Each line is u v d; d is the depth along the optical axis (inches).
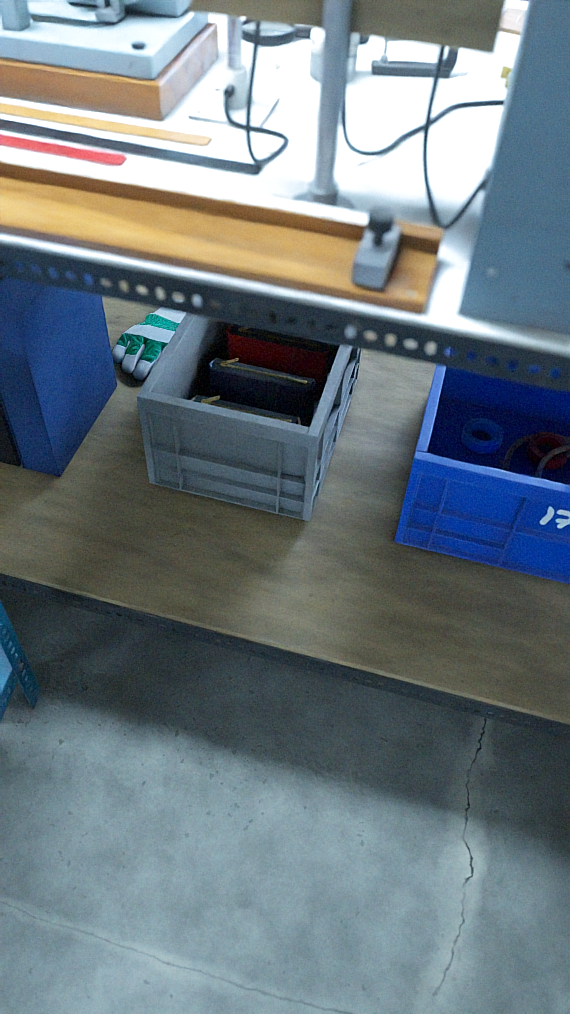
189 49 38.05
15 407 51.74
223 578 51.27
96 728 52.67
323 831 48.92
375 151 34.95
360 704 54.46
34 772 50.61
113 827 48.61
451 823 49.49
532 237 25.06
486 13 25.53
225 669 55.81
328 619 49.58
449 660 48.02
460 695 47.00
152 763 51.29
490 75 41.66
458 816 49.78
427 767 51.76
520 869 47.83
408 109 38.60
